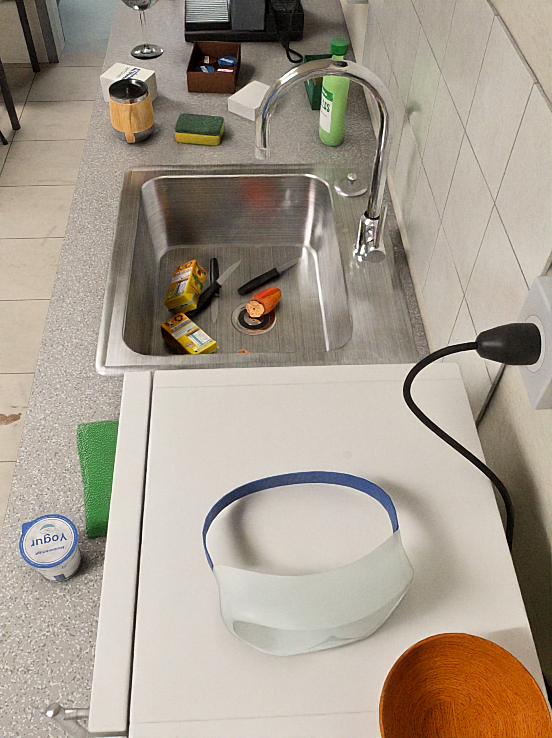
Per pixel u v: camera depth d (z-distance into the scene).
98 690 0.518
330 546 0.595
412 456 0.654
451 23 0.912
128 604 0.561
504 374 0.786
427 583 0.576
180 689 0.519
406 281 1.190
